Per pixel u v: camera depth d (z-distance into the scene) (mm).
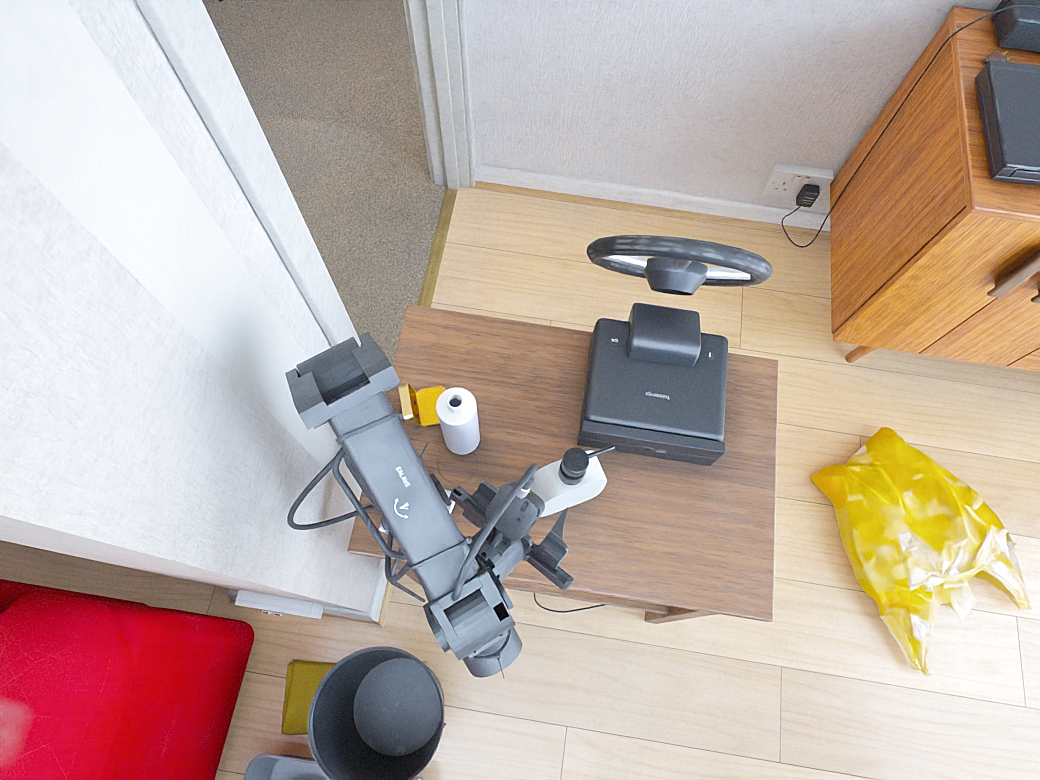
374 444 555
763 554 938
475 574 587
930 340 1457
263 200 613
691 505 960
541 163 1802
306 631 1471
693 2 1307
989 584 1540
